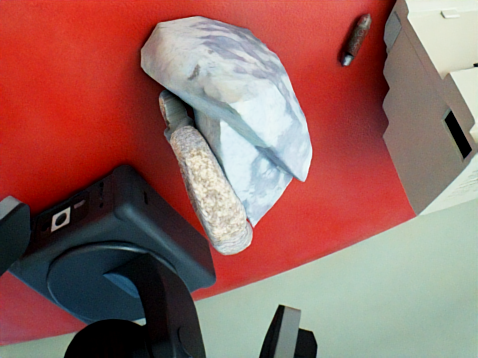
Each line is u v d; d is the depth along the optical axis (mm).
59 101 243
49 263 230
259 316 882
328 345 788
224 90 178
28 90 237
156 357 181
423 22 252
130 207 232
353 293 883
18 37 228
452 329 746
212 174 190
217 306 924
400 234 988
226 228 187
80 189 265
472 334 723
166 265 244
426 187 240
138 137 262
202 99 187
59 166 256
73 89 243
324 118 292
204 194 186
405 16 255
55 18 230
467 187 233
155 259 235
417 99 247
